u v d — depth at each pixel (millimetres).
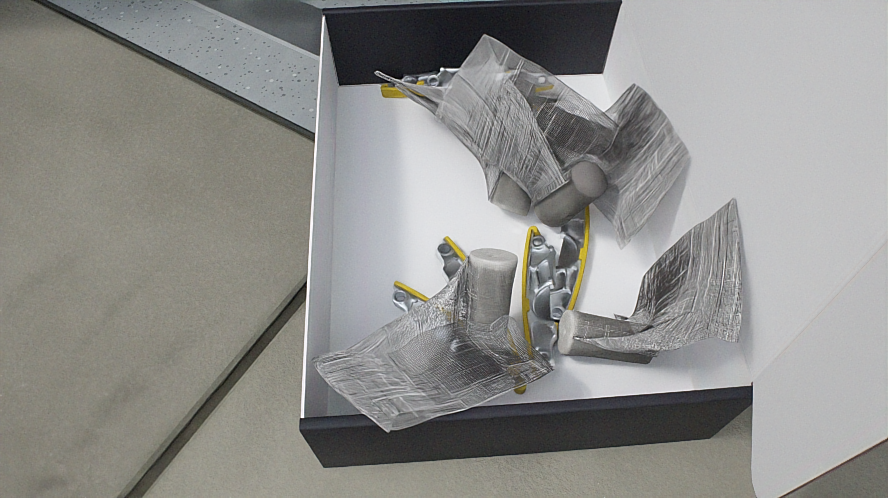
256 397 405
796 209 273
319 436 326
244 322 434
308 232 474
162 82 559
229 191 494
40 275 453
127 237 471
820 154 250
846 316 232
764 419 295
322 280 411
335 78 542
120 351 422
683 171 404
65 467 380
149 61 574
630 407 324
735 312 310
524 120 420
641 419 342
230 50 581
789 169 275
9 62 575
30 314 436
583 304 440
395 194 490
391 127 527
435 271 453
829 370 235
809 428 239
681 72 390
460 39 521
